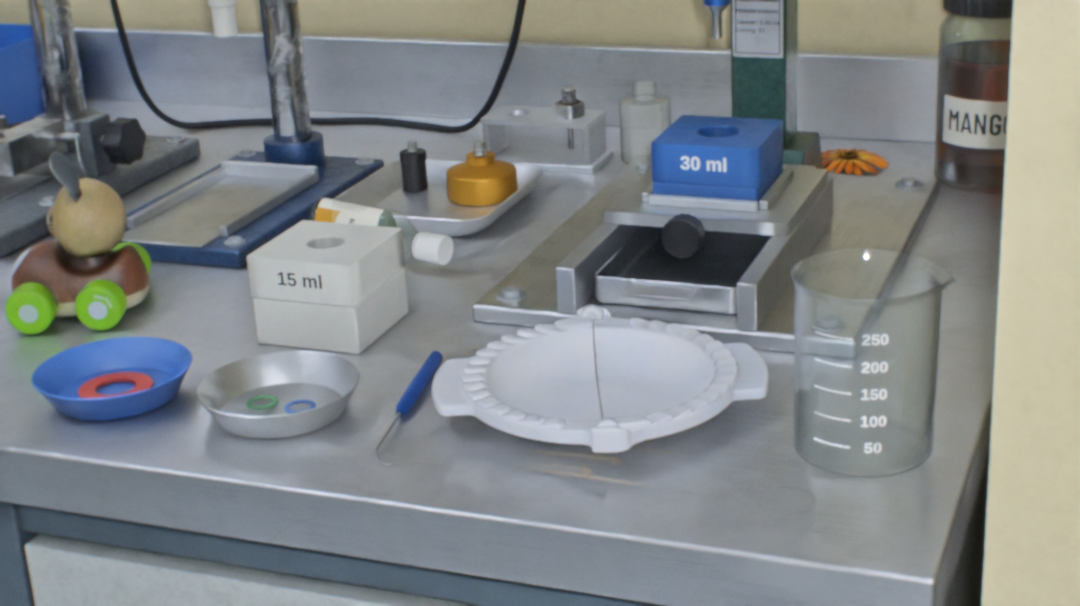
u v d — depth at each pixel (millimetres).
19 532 965
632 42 1436
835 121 1380
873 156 1306
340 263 982
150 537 934
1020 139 647
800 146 1190
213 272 1149
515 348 941
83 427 920
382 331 1025
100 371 985
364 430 899
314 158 1323
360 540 835
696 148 1063
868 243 1105
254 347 1018
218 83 1583
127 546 942
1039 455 691
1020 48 635
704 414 852
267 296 1007
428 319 1047
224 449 886
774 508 796
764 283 979
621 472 839
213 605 928
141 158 1327
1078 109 636
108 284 1049
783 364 955
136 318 1073
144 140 1328
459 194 1250
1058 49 630
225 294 1107
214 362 998
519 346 943
